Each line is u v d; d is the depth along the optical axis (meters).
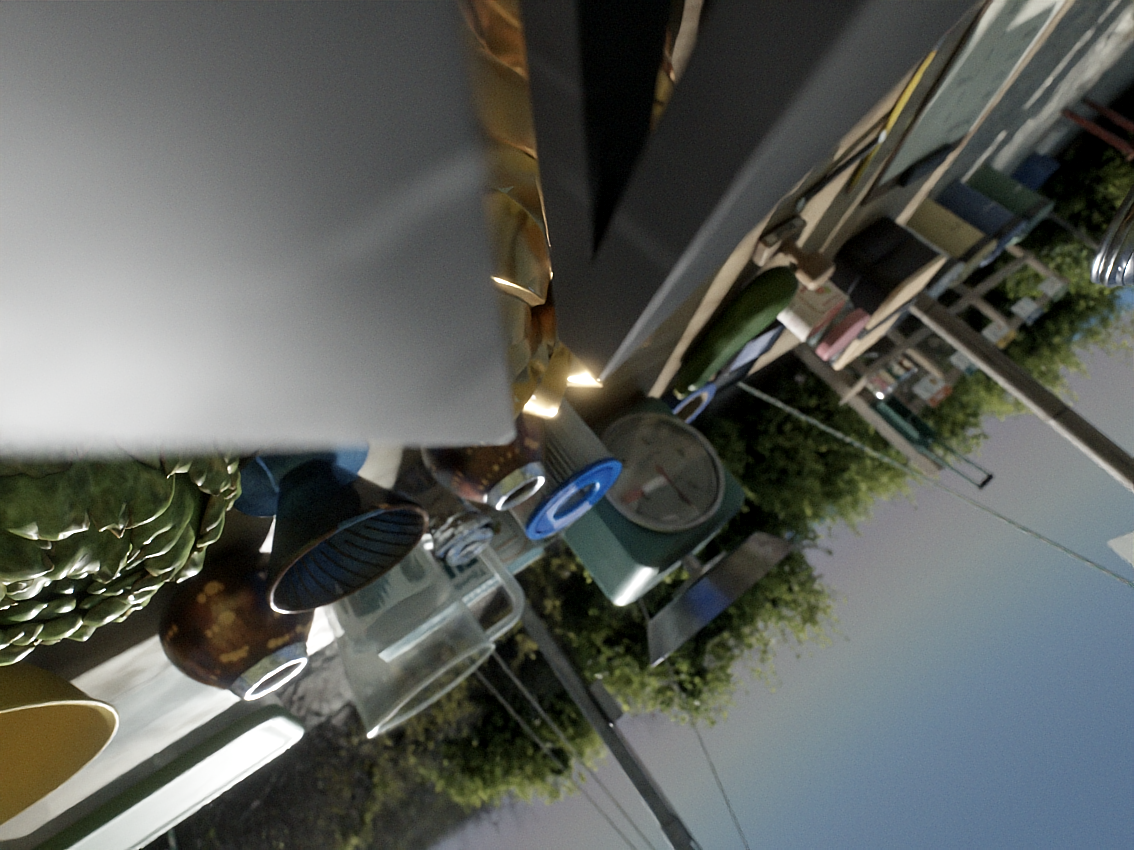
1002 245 3.761
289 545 0.295
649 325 0.065
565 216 0.064
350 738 3.281
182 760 0.418
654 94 0.056
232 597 0.353
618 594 0.631
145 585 0.207
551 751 7.135
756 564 0.540
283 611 0.324
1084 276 6.002
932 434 3.044
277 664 0.362
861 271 0.746
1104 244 0.165
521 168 0.186
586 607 5.391
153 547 0.196
